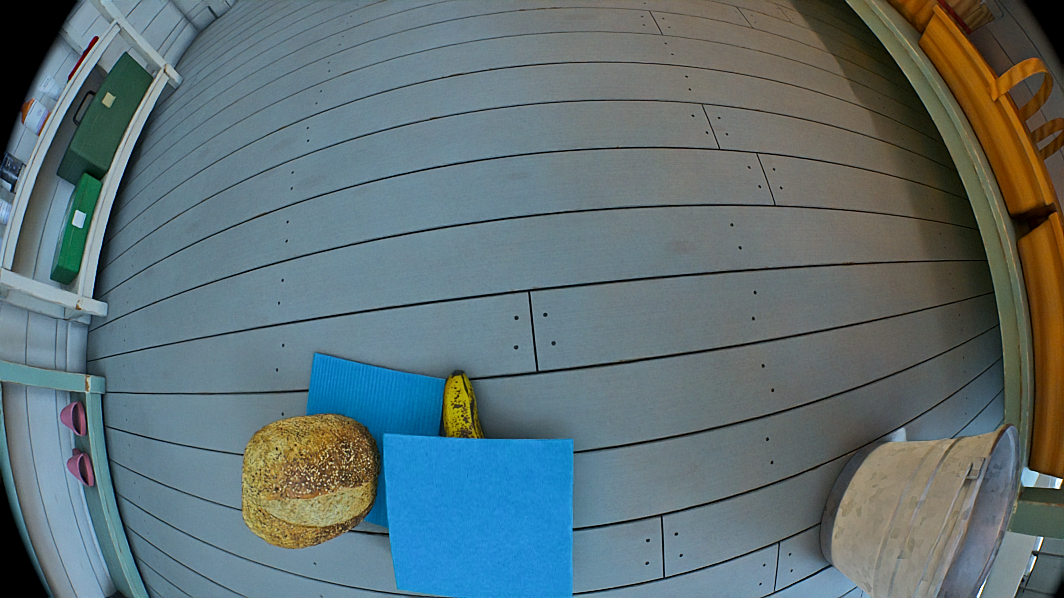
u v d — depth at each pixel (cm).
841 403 36.1
